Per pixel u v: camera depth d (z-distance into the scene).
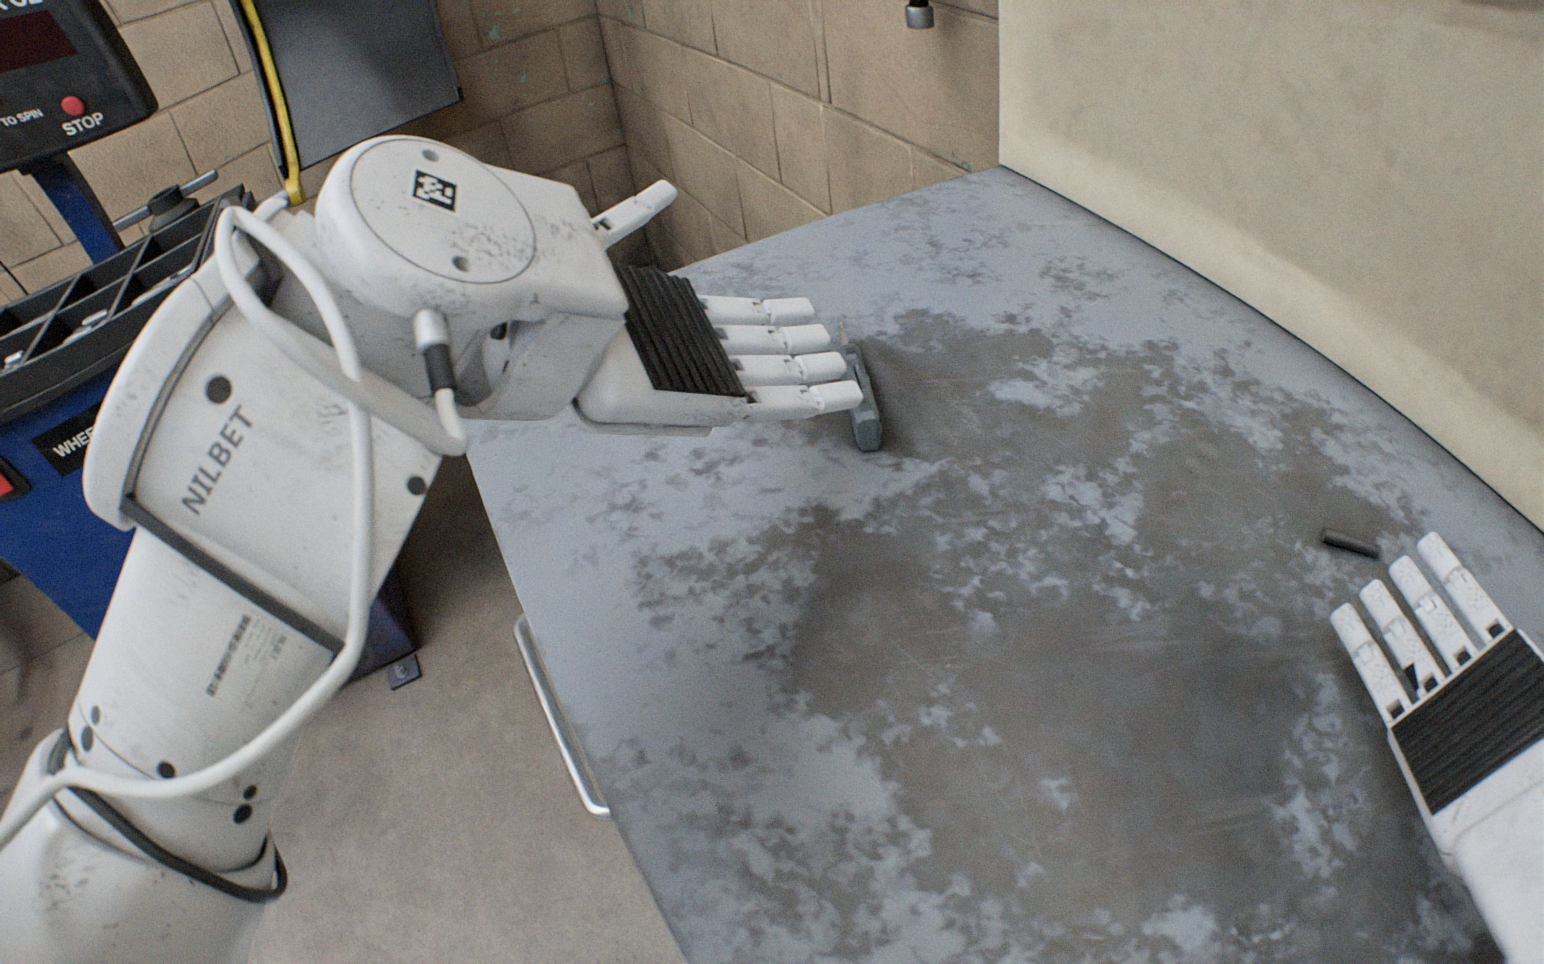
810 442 0.557
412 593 1.637
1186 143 0.606
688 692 0.430
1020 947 0.322
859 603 0.461
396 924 1.132
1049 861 0.348
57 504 0.924
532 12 1.803
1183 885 0.330
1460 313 0.439
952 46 0.838
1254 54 0.496
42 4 0.816
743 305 0.443
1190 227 0.649
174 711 0.173
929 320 0.644
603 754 0.408
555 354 0.296
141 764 0.168
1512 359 0.412
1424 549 0.337
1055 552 0.473
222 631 0.181
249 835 0.199
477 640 1.539
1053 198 0.780
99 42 0.870
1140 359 0.591
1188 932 0.313
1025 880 0.343
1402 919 0.291
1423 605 0.323
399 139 0.240
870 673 0.429
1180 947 0.309
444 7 1.671
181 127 1.466
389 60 1.586
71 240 1.451
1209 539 0.468
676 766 0.400
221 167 1.591
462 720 1.413
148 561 0.172
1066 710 0.402
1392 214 0.458
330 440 0.191
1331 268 0.533
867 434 0.532
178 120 1.452
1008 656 0.428
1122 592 0.449
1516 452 0.433
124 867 0.162
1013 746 0.392
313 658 0.203
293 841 1.233
